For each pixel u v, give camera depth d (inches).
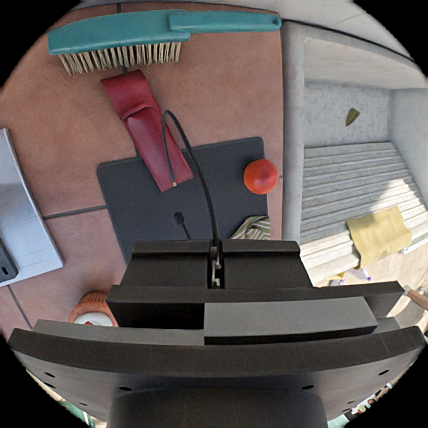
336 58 17.11
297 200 17.83
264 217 16.02
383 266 88.85
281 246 2.72
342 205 25.99
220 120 13.04
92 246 12.69
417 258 100.96
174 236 14.17
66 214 11.67
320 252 22.88
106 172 11.69
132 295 2.03
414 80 22.09
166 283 2.33
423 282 115.81
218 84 12.36
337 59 17.38
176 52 10.67
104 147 11.38
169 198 13.31
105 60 10.11
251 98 13.25
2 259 10.29
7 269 10.52
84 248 12.56
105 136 11.23
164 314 2.08
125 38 8.28
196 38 11.19
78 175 11.33
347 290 2.05
